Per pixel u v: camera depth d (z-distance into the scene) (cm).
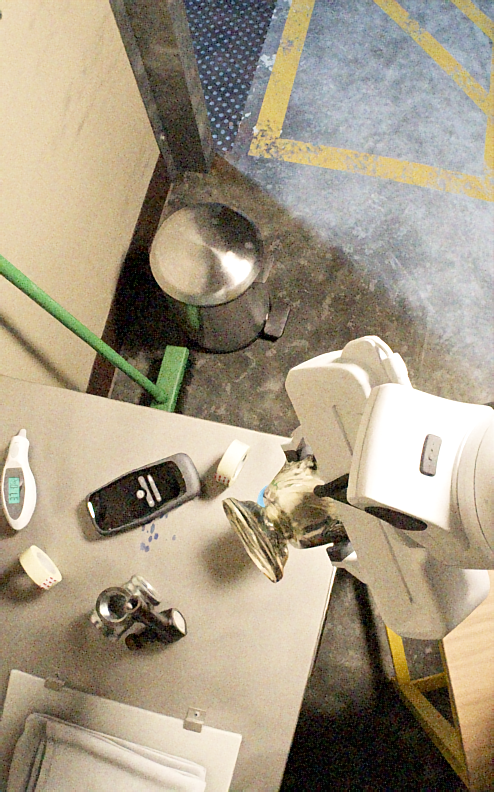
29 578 84.3
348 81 198.4
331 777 154.6
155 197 183.1
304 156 193.1
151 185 177.3
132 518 83.0
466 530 33.4
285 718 78.1
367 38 202.1
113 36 129.8
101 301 162.5
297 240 187.1
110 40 129.0
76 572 84.1
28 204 115.0
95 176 141.0
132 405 88.5
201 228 147.5
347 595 165.0
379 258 184.1
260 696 79.0
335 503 46.1
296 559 82.5
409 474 33.4
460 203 186.2
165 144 179.6
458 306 179.4
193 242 146.8
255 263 146.8
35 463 87.7
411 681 148.0
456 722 83.8
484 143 190.3
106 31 125.9
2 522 86.2
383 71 198.5
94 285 155.7
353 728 157.2
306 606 81.1
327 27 204.2
